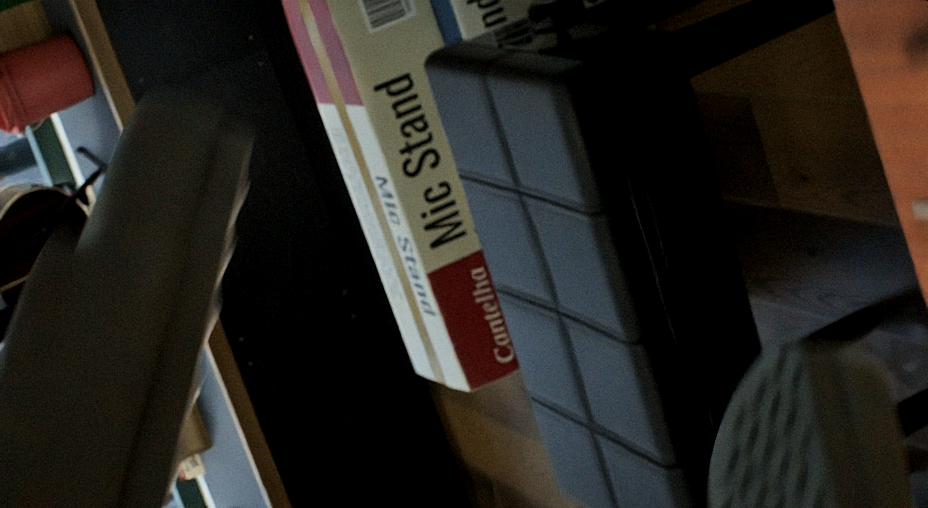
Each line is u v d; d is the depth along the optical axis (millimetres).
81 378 127
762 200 2374
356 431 3958
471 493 4094
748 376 182
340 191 3916
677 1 2025
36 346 128
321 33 2379
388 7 2343
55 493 118
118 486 121
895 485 161
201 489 4636
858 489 158
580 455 2004
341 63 2356
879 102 514
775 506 164
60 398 125
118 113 3644
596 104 1690
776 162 2303
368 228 2545
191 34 3699
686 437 1798
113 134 3762
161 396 130
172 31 3682
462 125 1917
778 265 2407
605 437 1918
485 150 1889
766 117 2280
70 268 135
